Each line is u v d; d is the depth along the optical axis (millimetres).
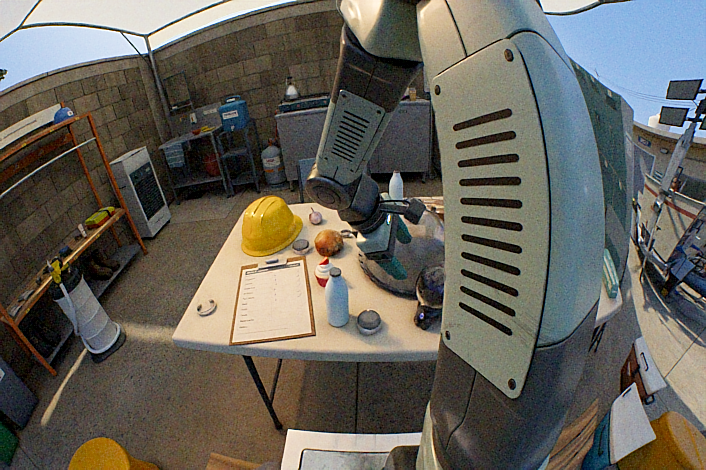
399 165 2734
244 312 760
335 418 1143
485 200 78
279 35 2816
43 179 1946
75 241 2169
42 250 1966
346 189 338
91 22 1958
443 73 82
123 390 1473
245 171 4038
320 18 2584
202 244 2714
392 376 1234
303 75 3059
